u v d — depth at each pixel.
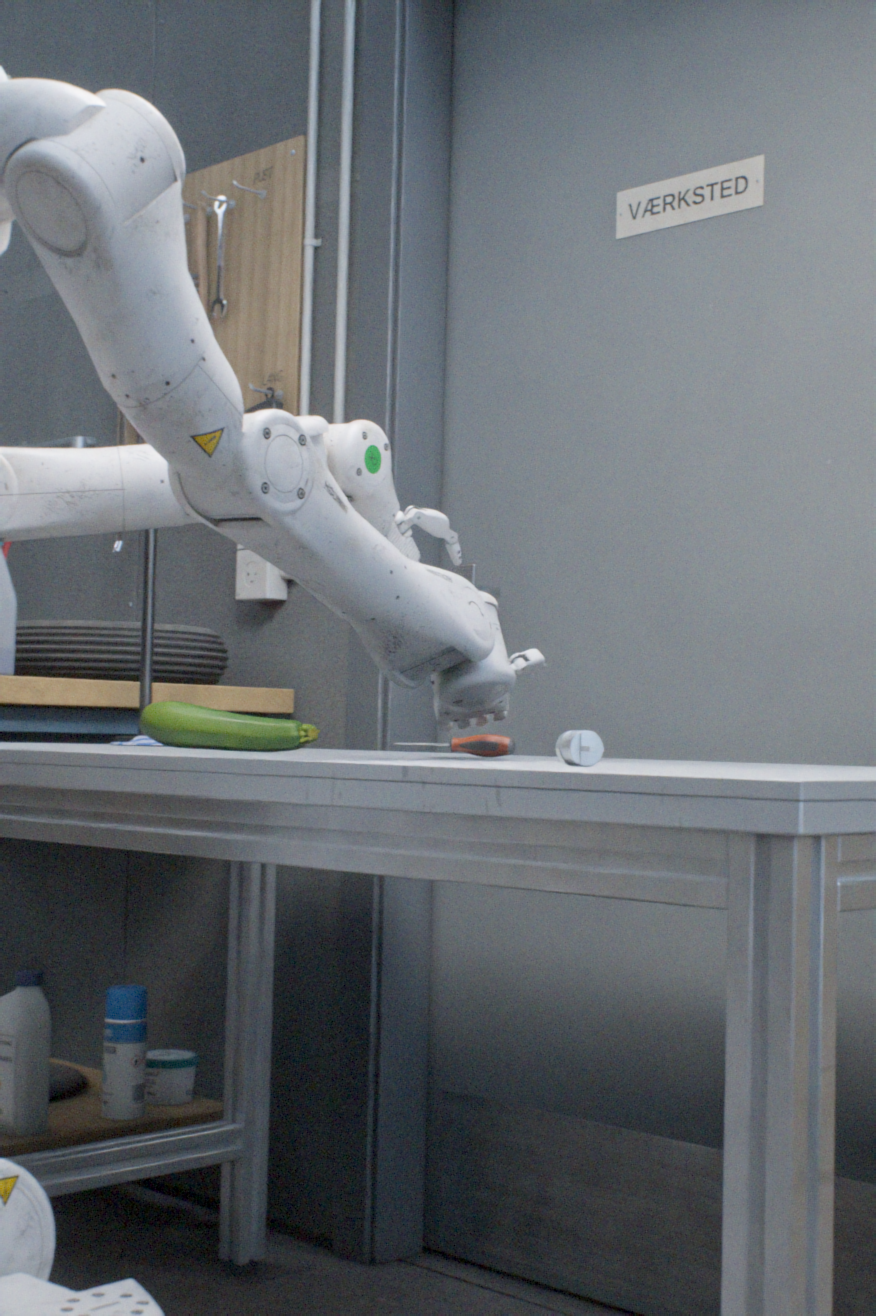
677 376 2.529
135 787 1.530
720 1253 2.398
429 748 2.823
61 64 3.536
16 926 3.489
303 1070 2.863
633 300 2.594
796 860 1.084
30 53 3.621
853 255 2.333
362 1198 2.731
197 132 3.200
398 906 2.769
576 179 2.685
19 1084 2.646
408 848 1.328
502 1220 2.681
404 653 1.633
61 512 1.639
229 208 3.087
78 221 1.286
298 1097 2.868
